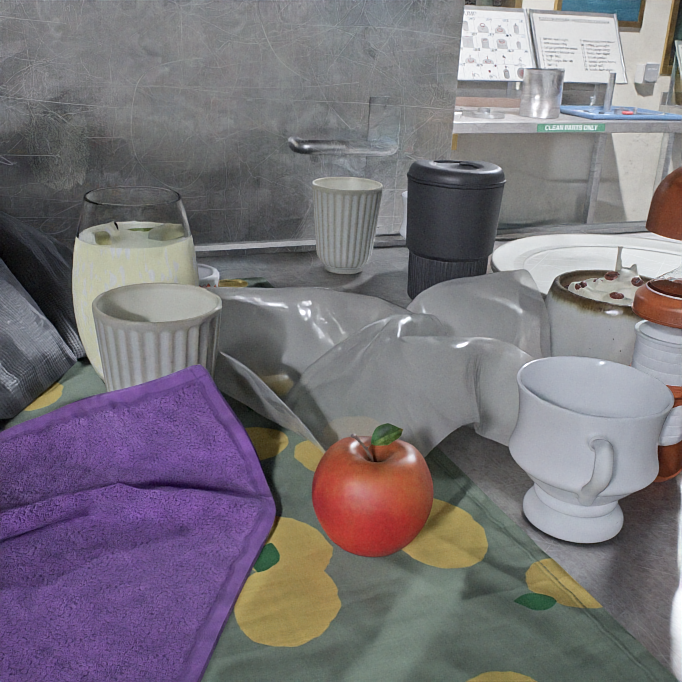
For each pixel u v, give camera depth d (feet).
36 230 2.379
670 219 1.475
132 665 1.116
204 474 1.580
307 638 1.201
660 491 1.639
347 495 1.295
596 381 1.550
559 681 1.146
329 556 1.386
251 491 1.536
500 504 1.567
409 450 1.359
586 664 1.179
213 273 2.293
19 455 1.608
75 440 1.630
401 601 1.286
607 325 1.849
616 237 3.438
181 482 1.556
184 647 1.152
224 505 1.442
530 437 1.419
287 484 1.593
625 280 1.934
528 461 1.422
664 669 1.177
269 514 1.460
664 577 1.380
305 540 1.426
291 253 3.147
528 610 1.280
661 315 1.528
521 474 1.676
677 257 3.259
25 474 1.554
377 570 1.357
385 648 1.189
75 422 1.624
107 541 1.374
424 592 1.309
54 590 1.252
